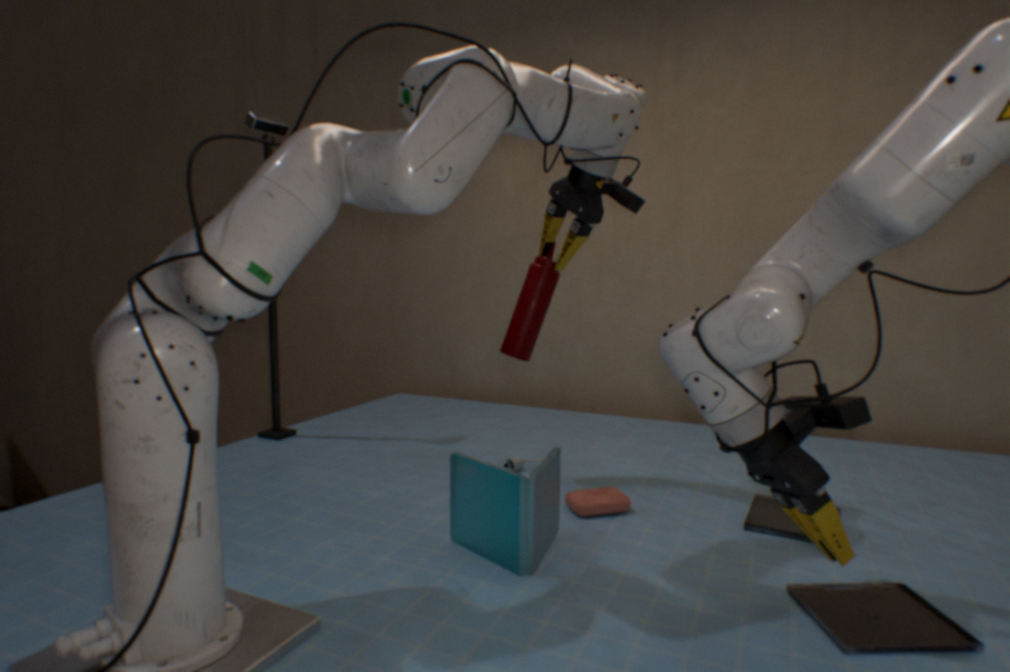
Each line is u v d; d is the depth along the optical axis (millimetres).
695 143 1530
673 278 1587
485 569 764
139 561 524
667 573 756
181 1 2234
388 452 1259
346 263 2028
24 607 655
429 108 588
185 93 2270
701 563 783
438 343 1908
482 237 1807
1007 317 1294
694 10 1498
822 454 1267
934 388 1365
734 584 729
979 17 1260
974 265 1310
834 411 607
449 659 582
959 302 1329
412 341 1948
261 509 947
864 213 521
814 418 643
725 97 1490
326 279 2070
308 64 2014
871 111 1363
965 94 446
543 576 747
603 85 814
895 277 598
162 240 2402
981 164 459
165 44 2291
